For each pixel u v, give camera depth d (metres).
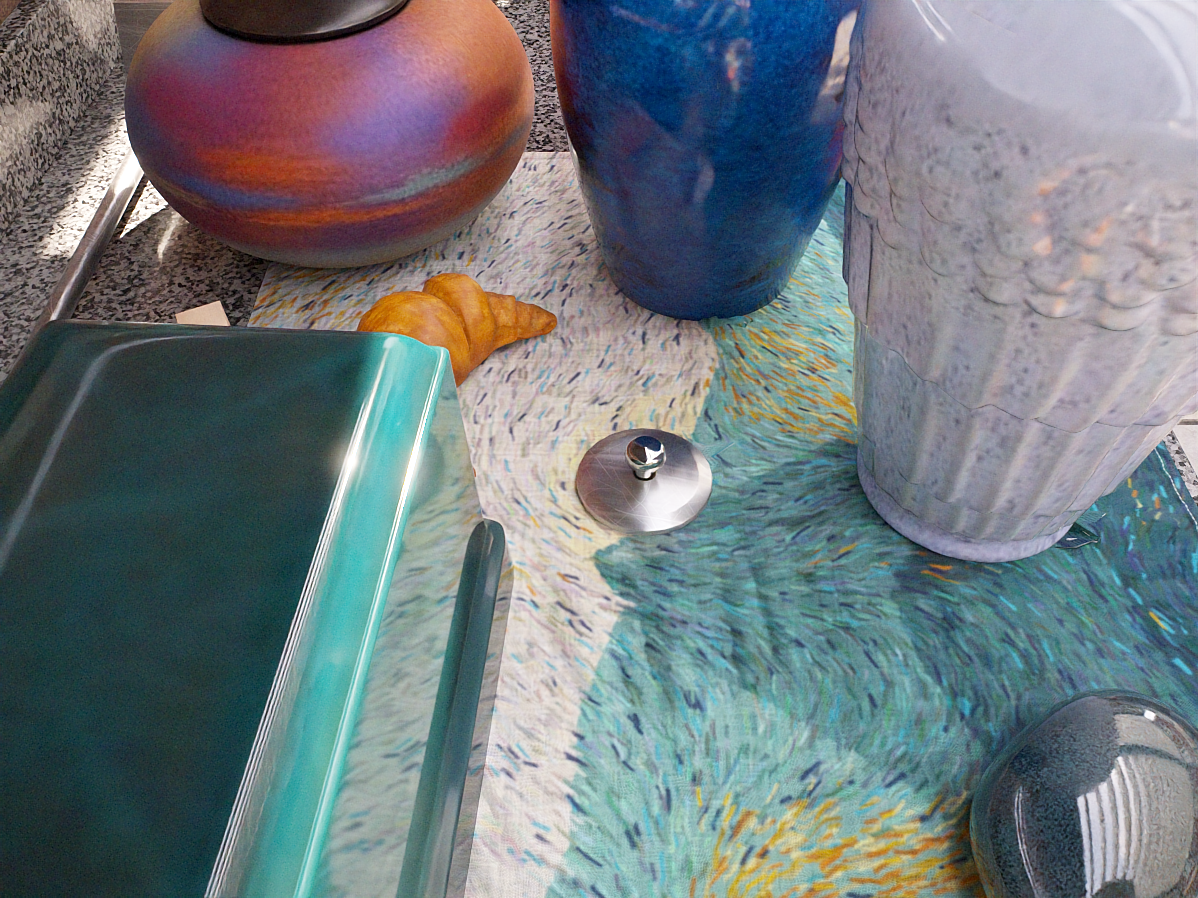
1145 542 0.478
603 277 0.619
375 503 0.306
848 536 0.483
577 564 0.474
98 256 0.602
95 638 0.263
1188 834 0.341
